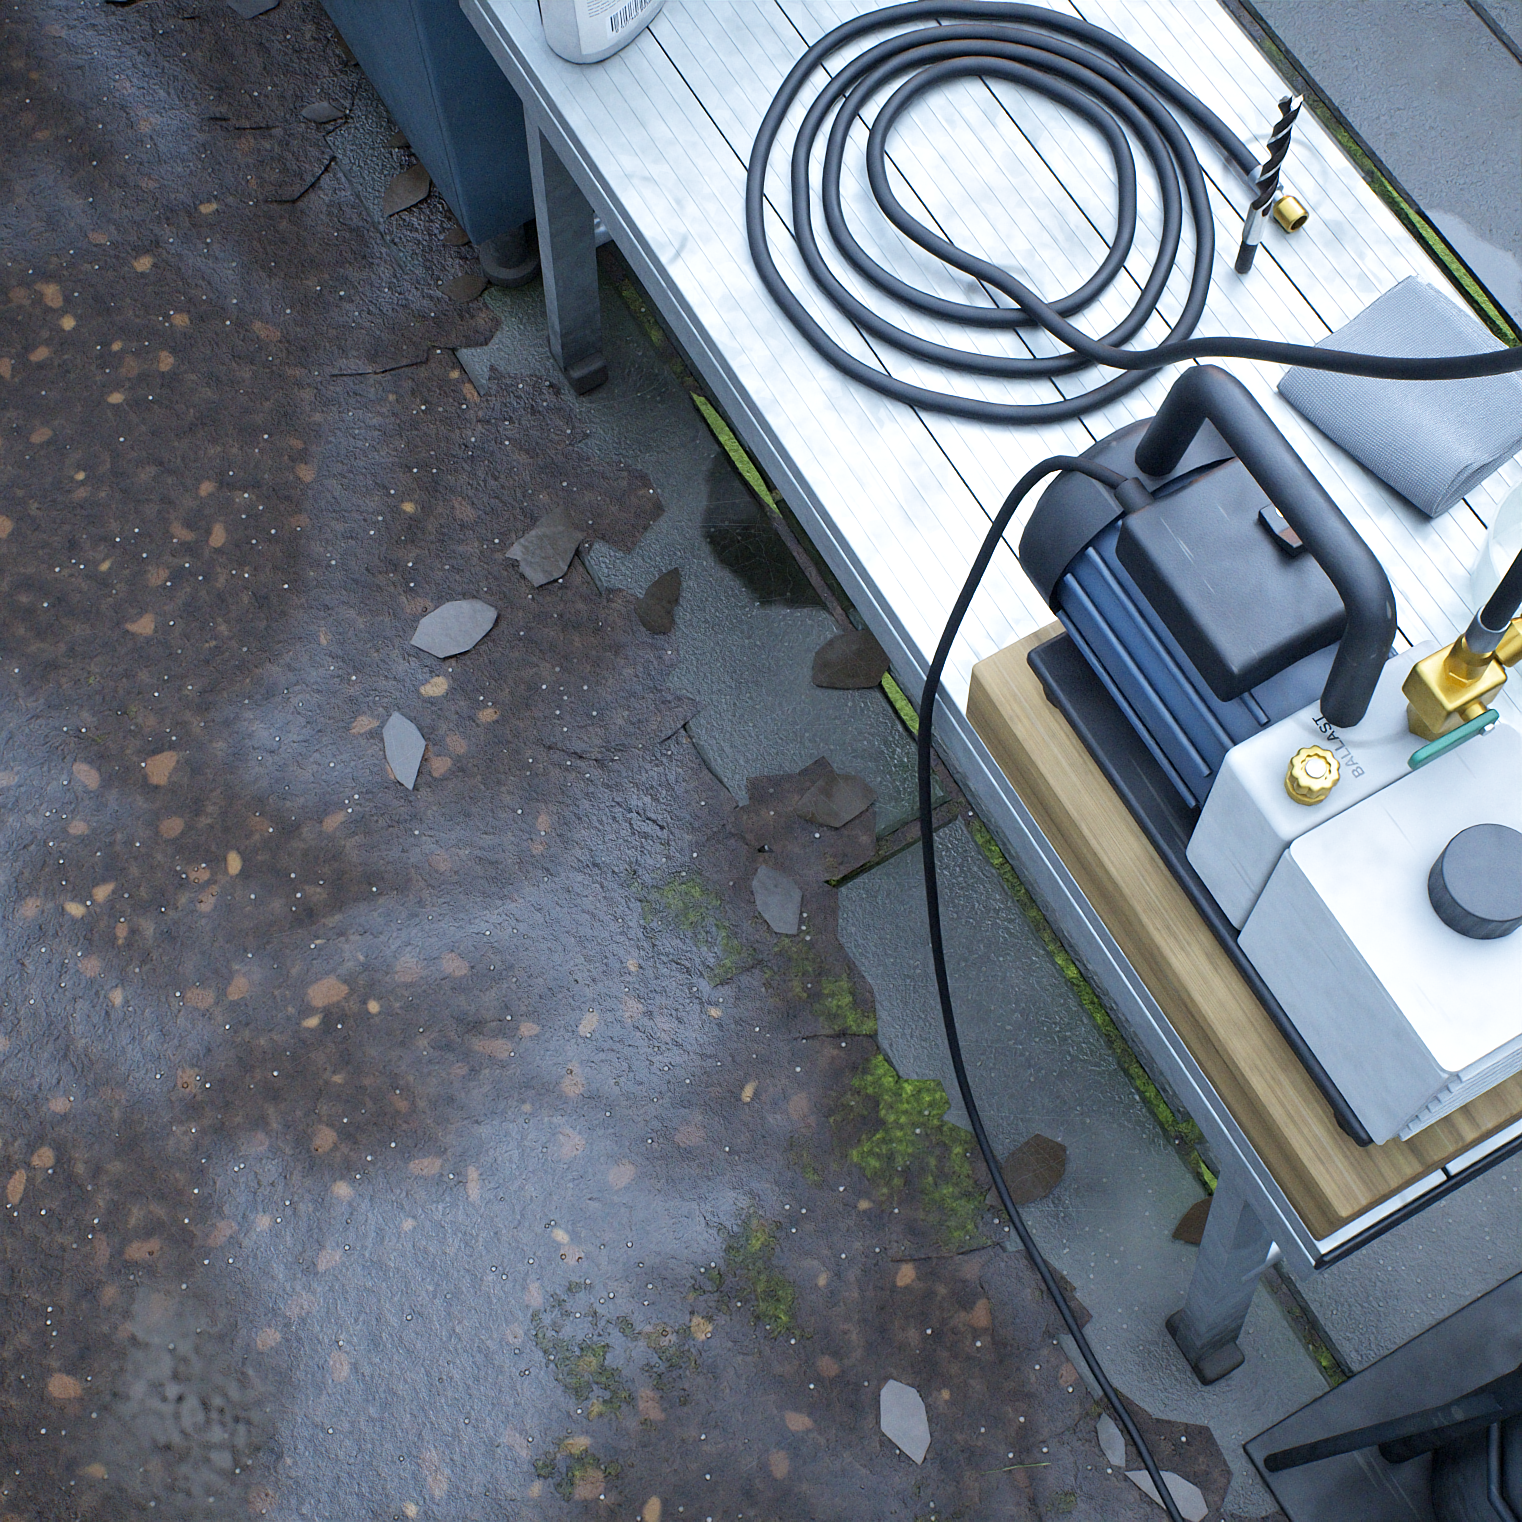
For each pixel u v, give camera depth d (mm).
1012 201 1378
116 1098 1700
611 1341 1625
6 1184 1678
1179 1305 1623
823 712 1801
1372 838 982
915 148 1394
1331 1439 1485
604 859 1761
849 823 1764
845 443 1319
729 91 1414
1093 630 1083
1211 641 998
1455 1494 1497
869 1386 1609
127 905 1757
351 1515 1585
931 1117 1677
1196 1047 1161
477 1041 1709
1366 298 1346
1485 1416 1336
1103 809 1160
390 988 1727
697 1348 1621
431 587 1852
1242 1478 1578
